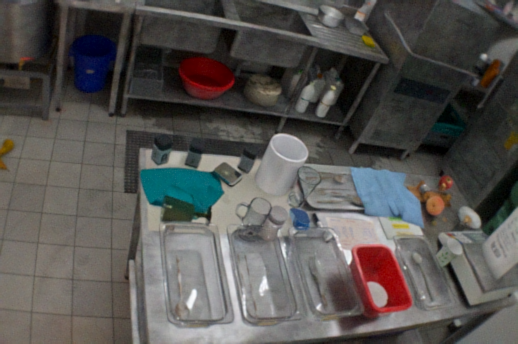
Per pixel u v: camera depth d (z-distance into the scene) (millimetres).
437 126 3544
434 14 2547
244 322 1173
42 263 1932
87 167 2471
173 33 2528
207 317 1148
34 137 2484
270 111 3135
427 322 1371
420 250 1619
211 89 2859
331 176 1764
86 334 1766
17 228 2009
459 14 2572
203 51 2669
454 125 3840
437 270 1568
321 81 3277
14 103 2462
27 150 2392
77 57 2734
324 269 1405
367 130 3235
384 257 1434
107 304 1916
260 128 3291
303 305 1277
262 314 1211
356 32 3082
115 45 2882
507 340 1781
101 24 2914
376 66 2995
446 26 2631
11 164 2275
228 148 3006
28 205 2133
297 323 1224
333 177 1764
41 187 2248
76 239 2105
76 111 2775
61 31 2303
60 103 2670
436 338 2367
